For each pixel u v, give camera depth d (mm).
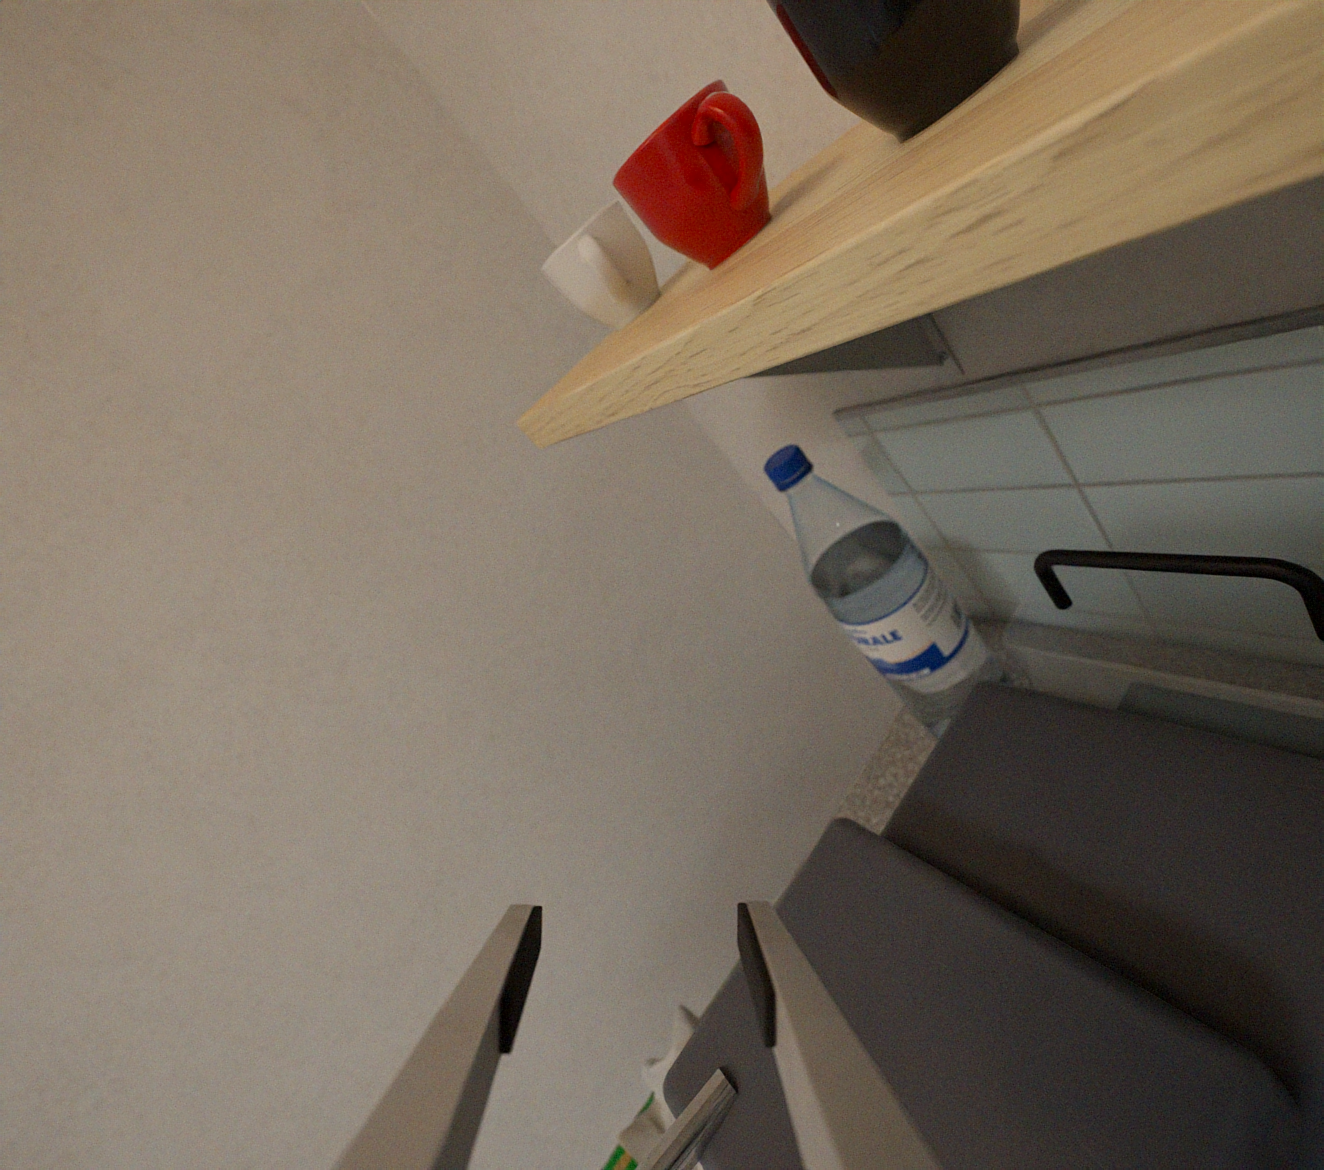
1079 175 107
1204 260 314
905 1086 203
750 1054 242
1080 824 259
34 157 488
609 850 739
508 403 664
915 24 162
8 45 479
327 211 580
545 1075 714
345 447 595
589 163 551
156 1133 549
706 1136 228
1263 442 356
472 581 654
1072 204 111
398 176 607
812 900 271
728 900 821
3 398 486
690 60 414
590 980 735
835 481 674
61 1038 517
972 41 166
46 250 493
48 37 489
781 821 857
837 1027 98
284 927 588
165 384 531
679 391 247
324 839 600
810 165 371
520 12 475
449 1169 79
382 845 624
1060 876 250
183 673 545
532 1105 708
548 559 691
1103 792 262
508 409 664
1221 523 410
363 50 589
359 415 599
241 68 546
